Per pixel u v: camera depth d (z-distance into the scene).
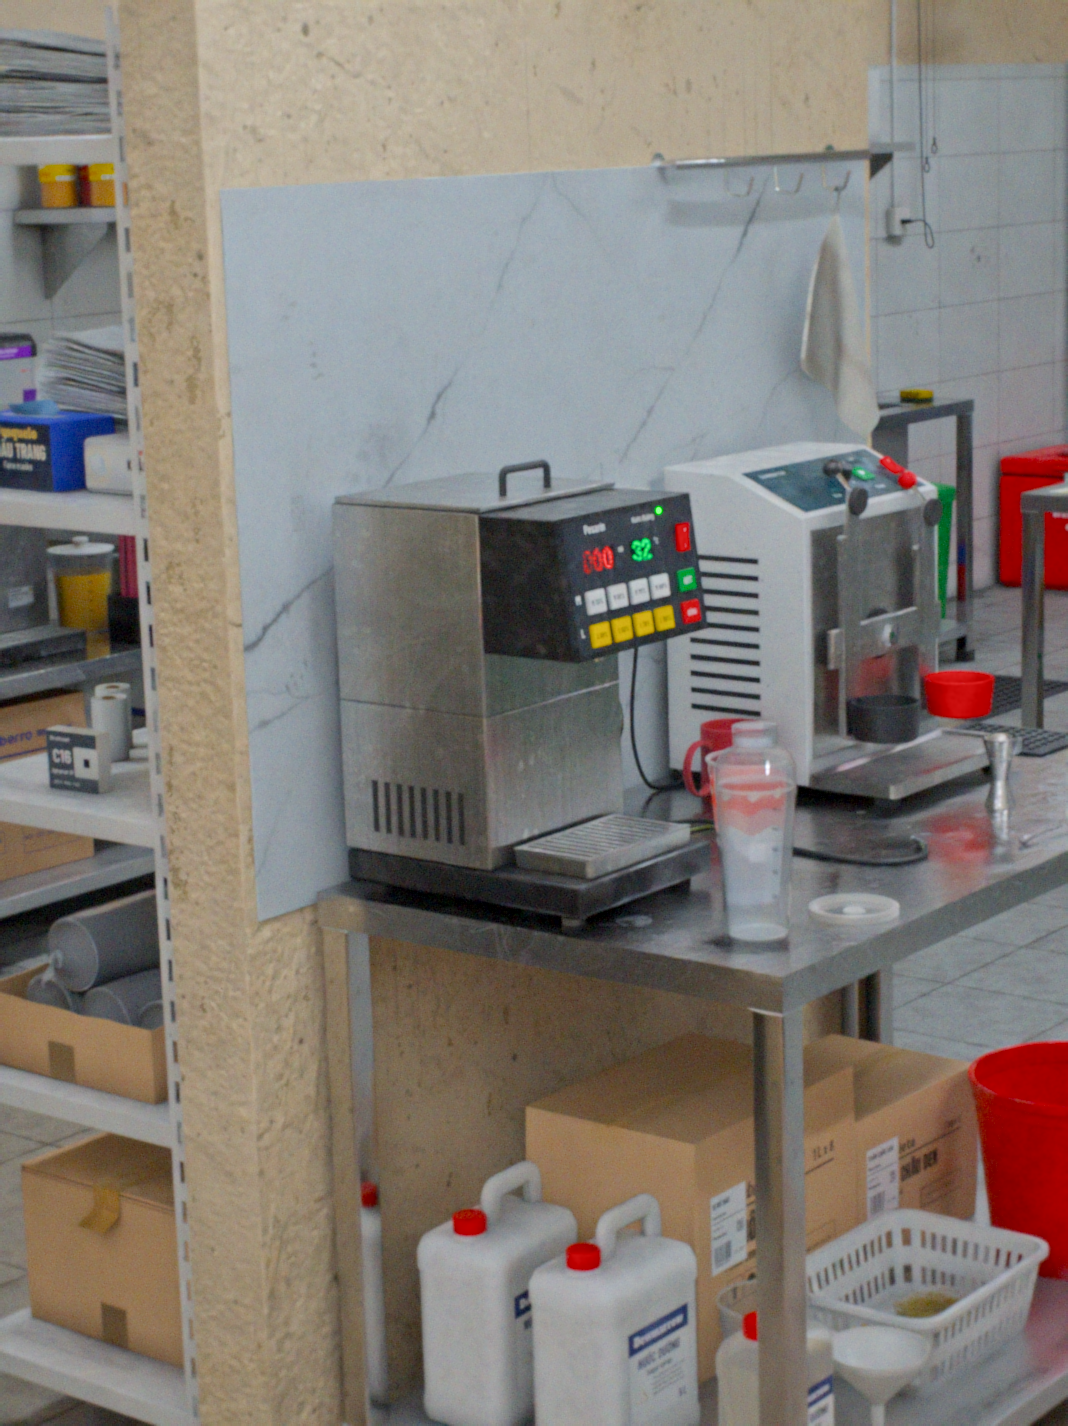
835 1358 3.403
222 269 3.174
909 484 3.851
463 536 3.166
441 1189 3.633
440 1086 3.611
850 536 3.706
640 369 3.786
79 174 6.664
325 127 3.280
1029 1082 4.037
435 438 3.476
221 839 3.302
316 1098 3.430
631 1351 3.318
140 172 3.197
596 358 3.710
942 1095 3.993
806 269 4.070
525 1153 3.763
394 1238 3.570
